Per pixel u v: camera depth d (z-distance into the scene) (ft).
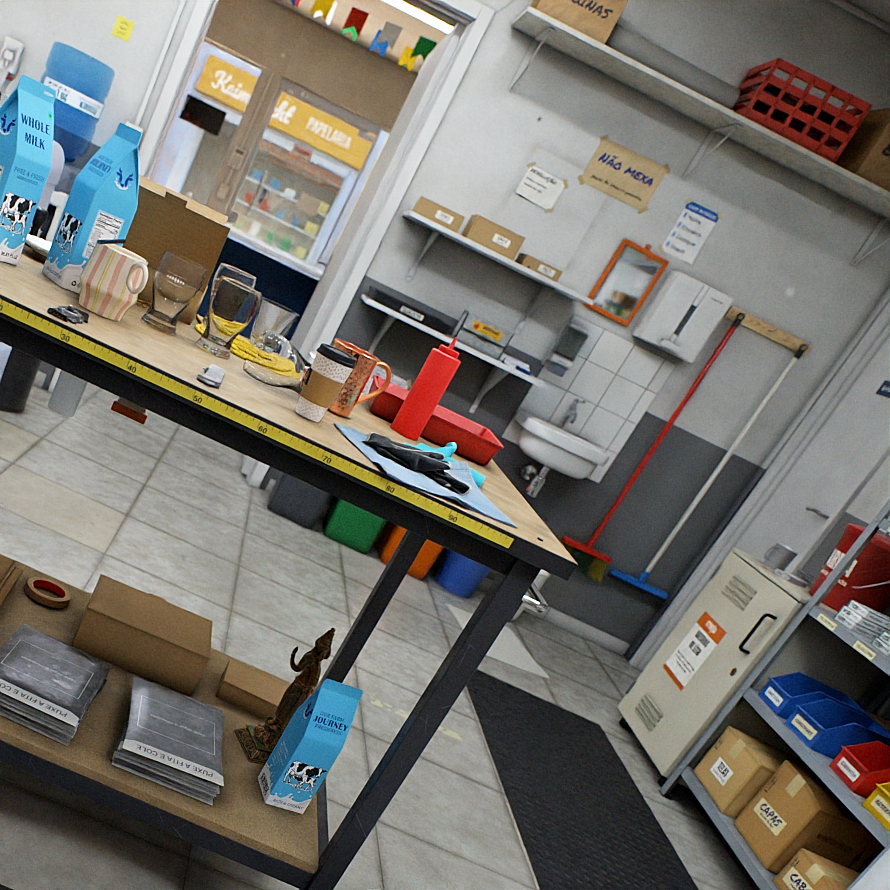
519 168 13.319
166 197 5.483
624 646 15.829
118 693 6.294
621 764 11.364
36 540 9.846
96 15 13.084
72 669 5.985
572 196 13.391
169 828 5.529
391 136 15.761
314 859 5.587
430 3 12.753
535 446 13.784
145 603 6.880
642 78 12.205
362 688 10.086
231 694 6.802
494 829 8.571
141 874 6.021
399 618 12.642
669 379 14.196
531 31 12.485
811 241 13.330
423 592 14.185
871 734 9.237
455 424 5.995
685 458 14.610
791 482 13.990
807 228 13.274
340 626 11.434
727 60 12.613
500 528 4.561
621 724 12.657
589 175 13.266
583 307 13.927
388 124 29.266
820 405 13.808
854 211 13.142
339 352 4.796
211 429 4.622
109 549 10.468
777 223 13.284
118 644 6.542
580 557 15.350
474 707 10.975
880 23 12.241
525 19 12.123
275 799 5.876
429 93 13.368
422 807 8.358
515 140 13.193
